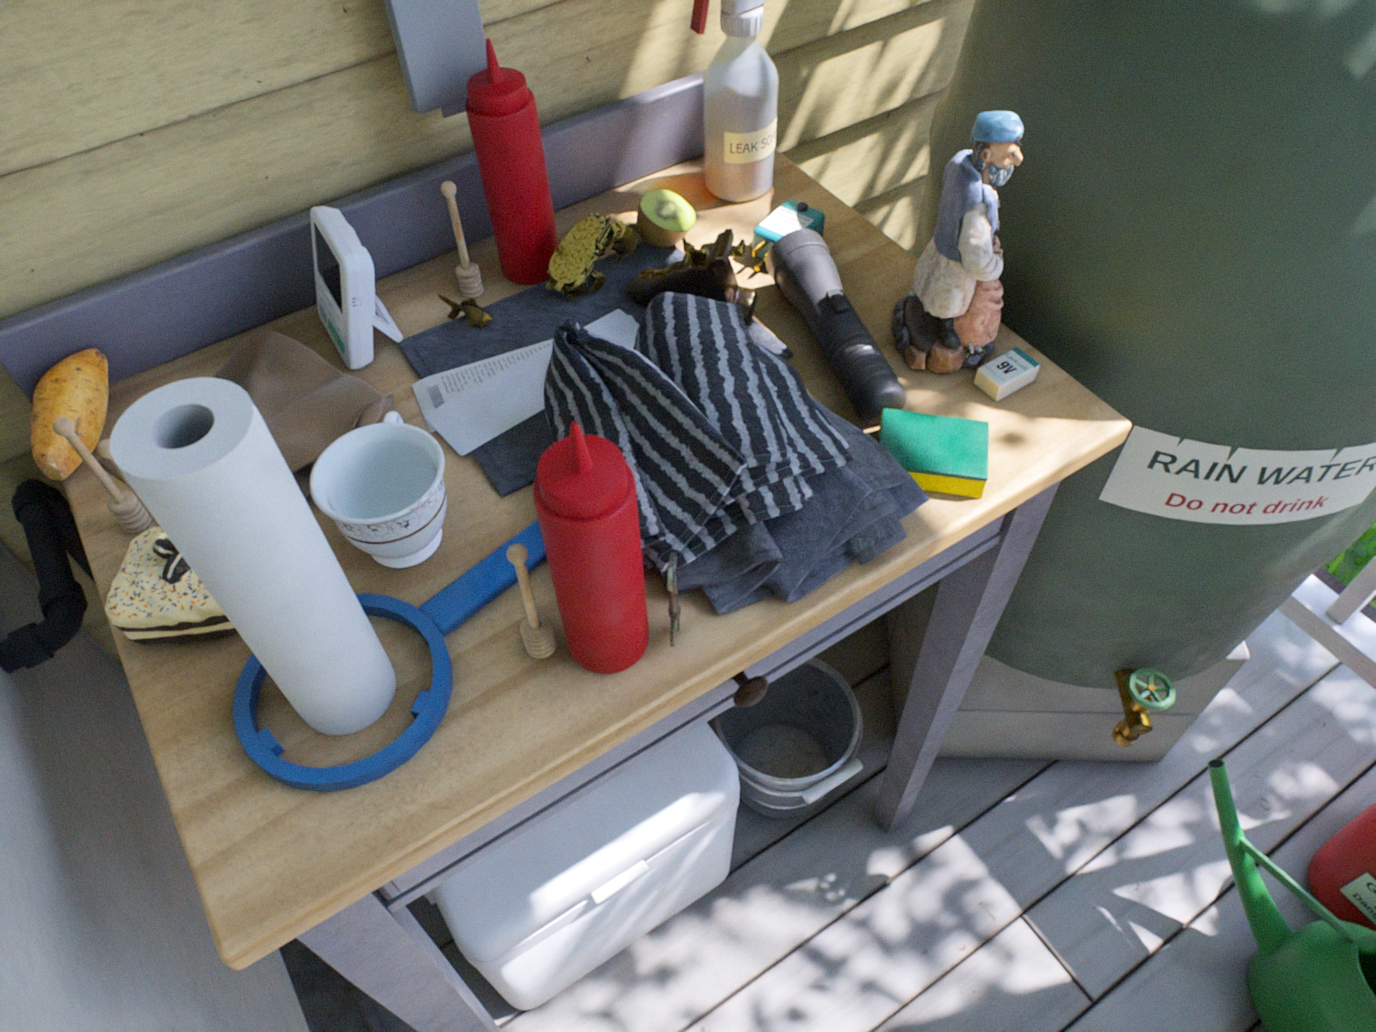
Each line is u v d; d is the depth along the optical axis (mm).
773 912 1371
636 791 1129
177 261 782
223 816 581
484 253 909
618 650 612
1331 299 704
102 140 711
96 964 615
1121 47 674
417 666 641
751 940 1348
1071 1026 1275
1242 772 1480
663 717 638
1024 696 1339
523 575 578
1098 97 703
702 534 667
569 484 503
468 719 617
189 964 775
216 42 714
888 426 731
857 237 911
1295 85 618
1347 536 982
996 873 1396
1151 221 720
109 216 754
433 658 631
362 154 832
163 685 636
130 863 764
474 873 1075
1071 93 720
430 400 786
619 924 1246
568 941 1173
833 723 1449
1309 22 600
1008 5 763
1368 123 617
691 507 657
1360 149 629
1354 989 1122
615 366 704
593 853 1086
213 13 702
